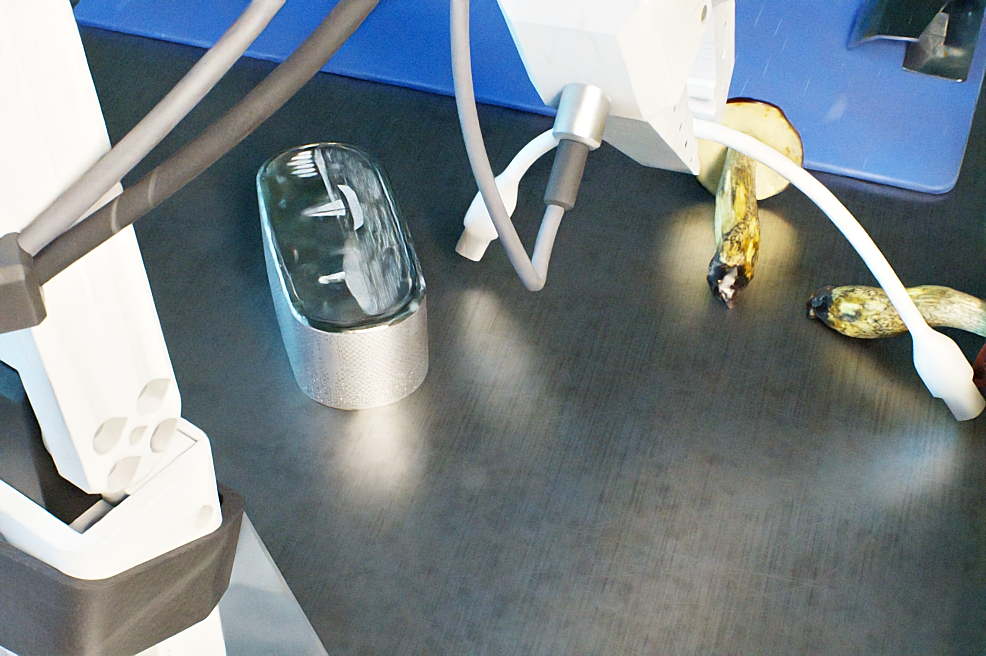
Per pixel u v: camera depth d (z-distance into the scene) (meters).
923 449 0.476
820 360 0.502
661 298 0.522
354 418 0.486
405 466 0.473
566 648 0.428
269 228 0.501
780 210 0.552
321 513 0.460
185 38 0.619
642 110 0.401
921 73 0.600
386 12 0.630
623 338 0.509
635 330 0.511
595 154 0.573
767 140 0.543
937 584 0.442
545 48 0.392
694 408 0.488
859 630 0.432
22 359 0.270
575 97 0.399
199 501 0.312
